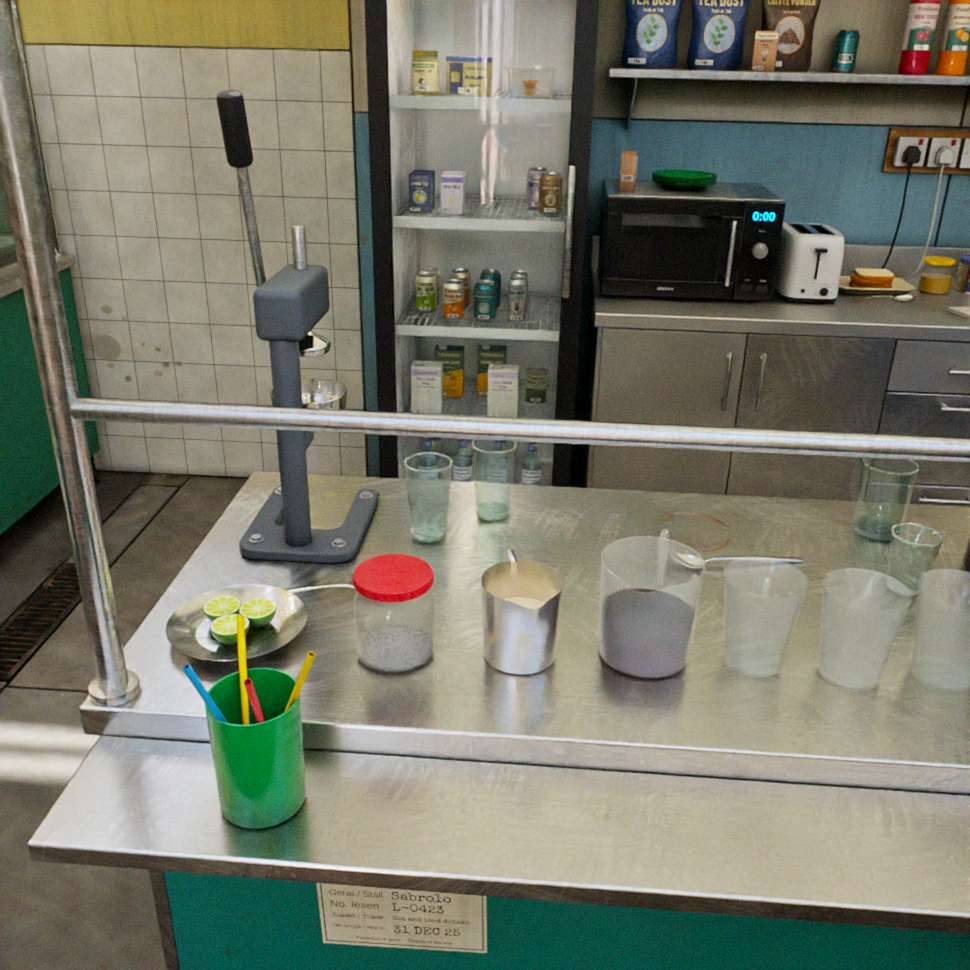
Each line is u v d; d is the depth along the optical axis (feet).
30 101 9.848
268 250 10.686
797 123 9.768
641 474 9.241
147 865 2.984
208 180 10.412
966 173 9.738
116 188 10.528
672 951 3.835
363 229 10.503
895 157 9.679
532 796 3.212
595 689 3.565
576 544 4.597
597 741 3.303
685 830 3.085
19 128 2.637
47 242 2.789
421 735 3.346
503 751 3.347
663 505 5.005
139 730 3.438
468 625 3.941
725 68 9.077
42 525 10.667
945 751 3.285
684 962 3.856
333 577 4.273
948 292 9.566
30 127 2.668
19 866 6.294
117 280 10.973
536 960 3.920
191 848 2.978
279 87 9.950
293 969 4.061
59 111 10.229
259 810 3.017
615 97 9.735
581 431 2.888
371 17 7.754
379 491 5.097
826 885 2.892
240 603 3.885
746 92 9.618
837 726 3.396
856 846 3.036
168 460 11.906
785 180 9.942
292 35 9.729
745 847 3.024
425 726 3.355
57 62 10.020
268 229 10.586
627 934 3.815
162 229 10.681
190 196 10.501
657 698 3.523
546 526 4.763
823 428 8.898
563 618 4.002
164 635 3.834
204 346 11.229
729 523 4.830
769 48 8.772
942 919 2.815
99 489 11.540
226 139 3.754
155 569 9.833
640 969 3.893
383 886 2.941
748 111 9.691
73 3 9.766
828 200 9.991
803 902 2.837
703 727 3.377
